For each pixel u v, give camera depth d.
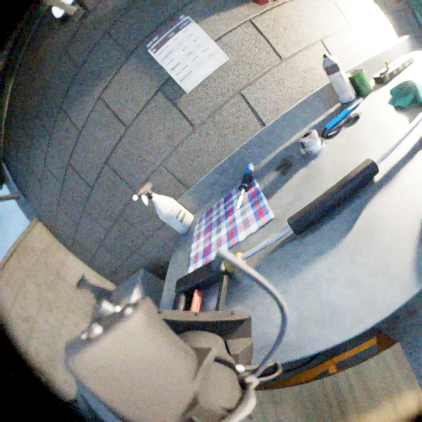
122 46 0.385
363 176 0.244
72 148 0.525
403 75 0.370
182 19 0.384
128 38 0.373
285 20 0.434
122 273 1.011
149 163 0.651
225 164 0.636
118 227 0.789
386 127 0.305
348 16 0.407
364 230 0.211
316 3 0.384
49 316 0.321
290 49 0.502
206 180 0.657
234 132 0.646
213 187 0.676
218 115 0.605
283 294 0.227
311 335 0.152
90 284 0.868
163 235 0.853
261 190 0.494
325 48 0.503
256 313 0.227
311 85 0.582
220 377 0.060
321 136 0.482
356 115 0.403
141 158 0.634
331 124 0.464
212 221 0.554
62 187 0.603
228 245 0.405
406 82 0.279
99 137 0.545
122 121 0.544
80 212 0.701
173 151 0.648
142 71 0.464
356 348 0.409
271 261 0.291
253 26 0.445
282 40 0.481
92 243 0.828
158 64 0.465
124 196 0.705
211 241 0.468
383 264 0.158
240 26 0.438
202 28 0.424
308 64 0.537
